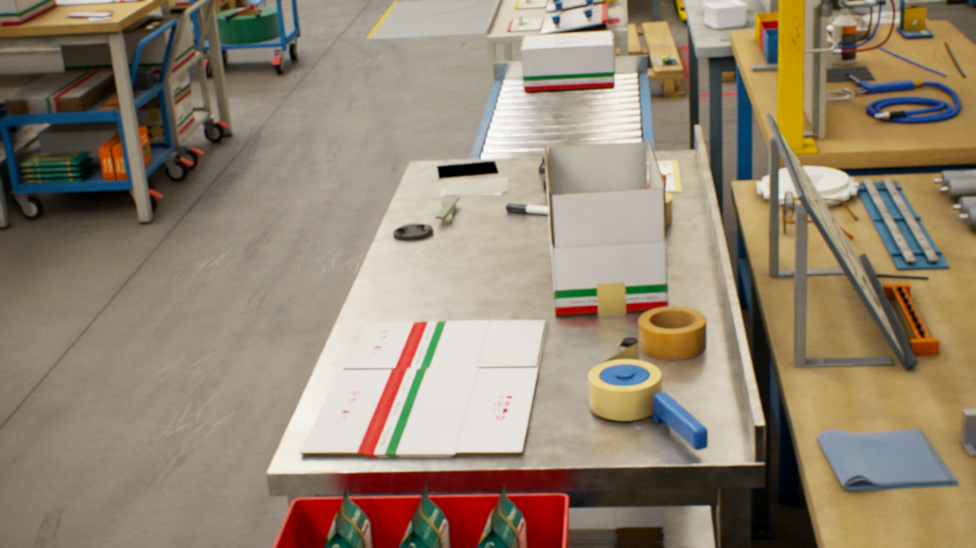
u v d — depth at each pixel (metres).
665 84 7.064
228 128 6.936
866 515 1.763
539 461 1.949
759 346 3.109
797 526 3.297
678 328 2.303
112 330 4.710
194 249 5.419
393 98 7.464
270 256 5.286
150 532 3.471
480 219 2.931
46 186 5.805
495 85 4.476
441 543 1.773
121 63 5.503
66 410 4.154
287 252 5.315
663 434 1.998
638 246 2.367
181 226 5.692
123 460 3.835
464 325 2.395
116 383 4.309
